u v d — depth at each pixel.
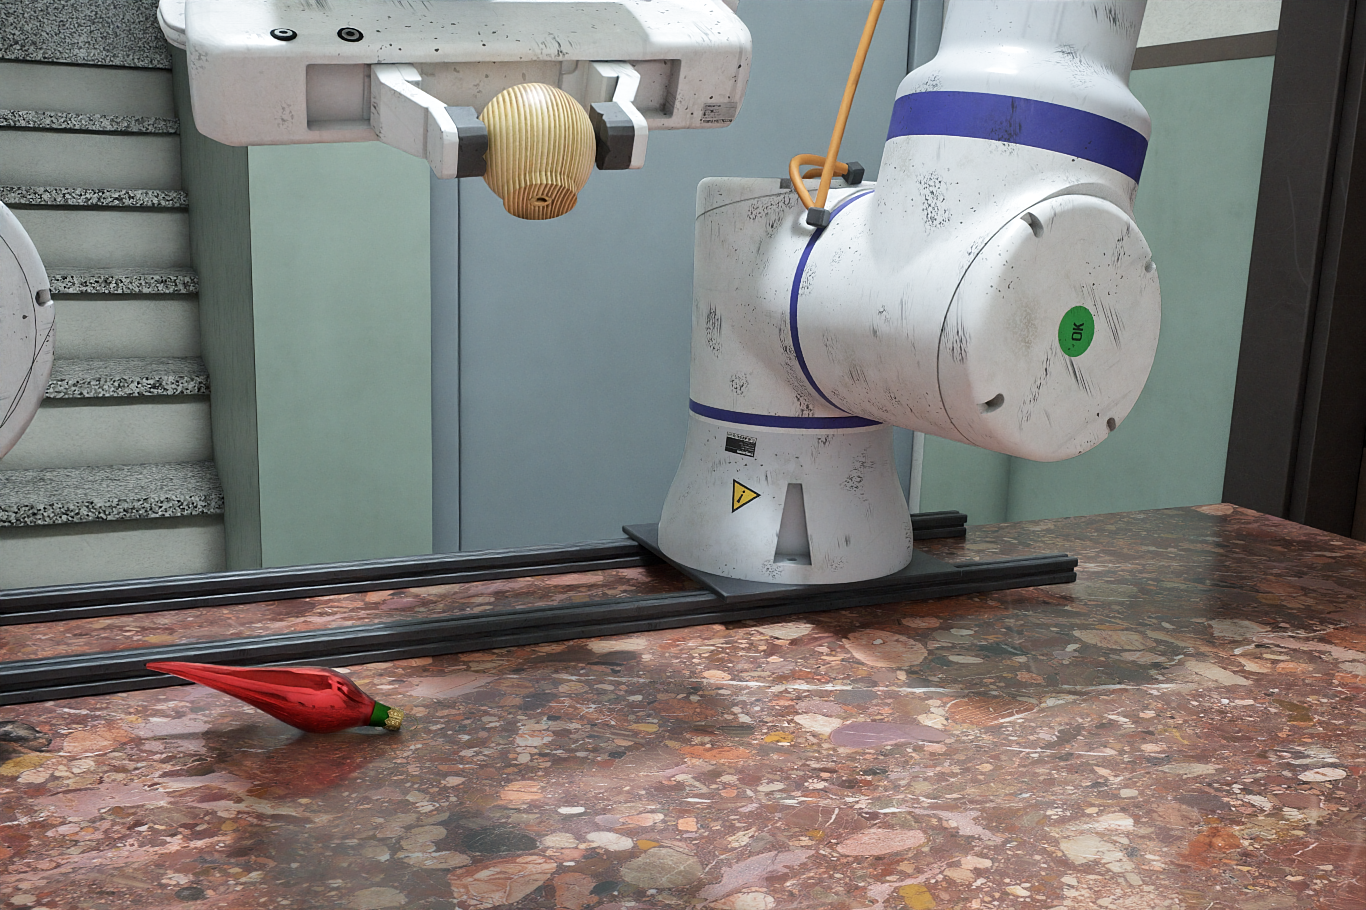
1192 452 1.721
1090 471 1.906
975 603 0.969
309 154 1.564
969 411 0.731
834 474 0.922
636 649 0.848
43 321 0.626
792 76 1.841
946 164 0.743
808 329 0.834
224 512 2.268
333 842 0.587
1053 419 0.746
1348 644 0.903
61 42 3.481
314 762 0.668
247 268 1.608
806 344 0.841
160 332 2.700
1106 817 0.635
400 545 1.706
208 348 2.474
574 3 0.472
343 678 0.700
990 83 0.730
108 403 2.433
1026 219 0.714
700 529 0.939
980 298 0.703
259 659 0.782
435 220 1.670
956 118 0.741
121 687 0.749
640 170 1.779
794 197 0.882
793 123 1.856
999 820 0.629
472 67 0.439
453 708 0.743
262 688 0.685
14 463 2.390
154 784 0.638
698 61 0.466
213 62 0.398
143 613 0.888
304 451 1.632
